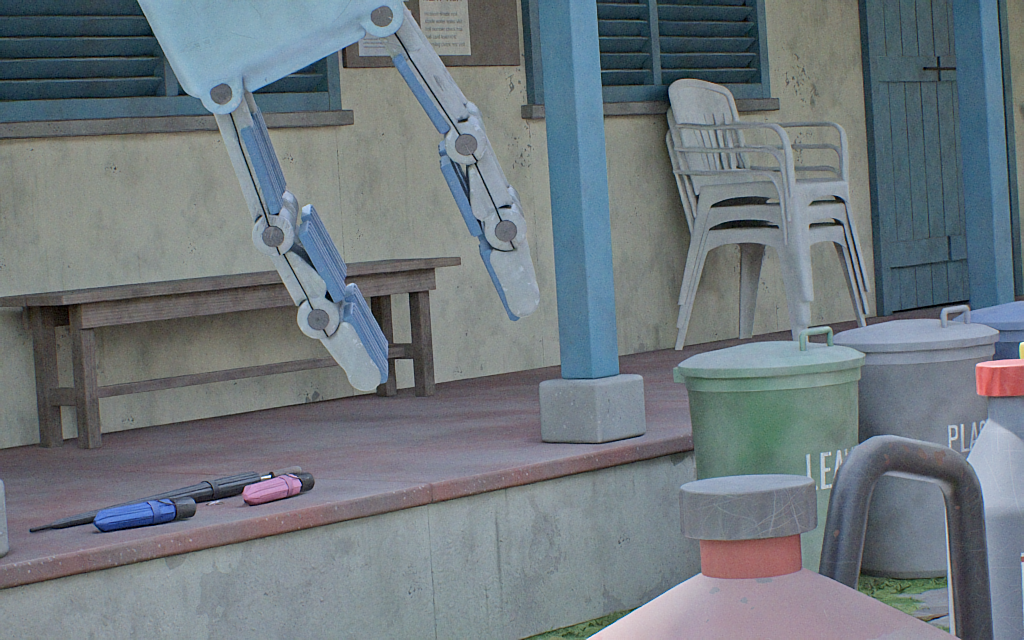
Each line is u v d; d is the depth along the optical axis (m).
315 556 5.706
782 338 10.097
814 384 6.172
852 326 10.549
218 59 0.899
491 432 7.073
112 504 5.921
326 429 7.468
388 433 7.230
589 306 6.613
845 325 10.640
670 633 0.950
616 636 0.971
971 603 1.059
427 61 0.910
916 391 6.683
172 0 0.893
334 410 8.097
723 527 0.959
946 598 6.422
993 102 8.208
